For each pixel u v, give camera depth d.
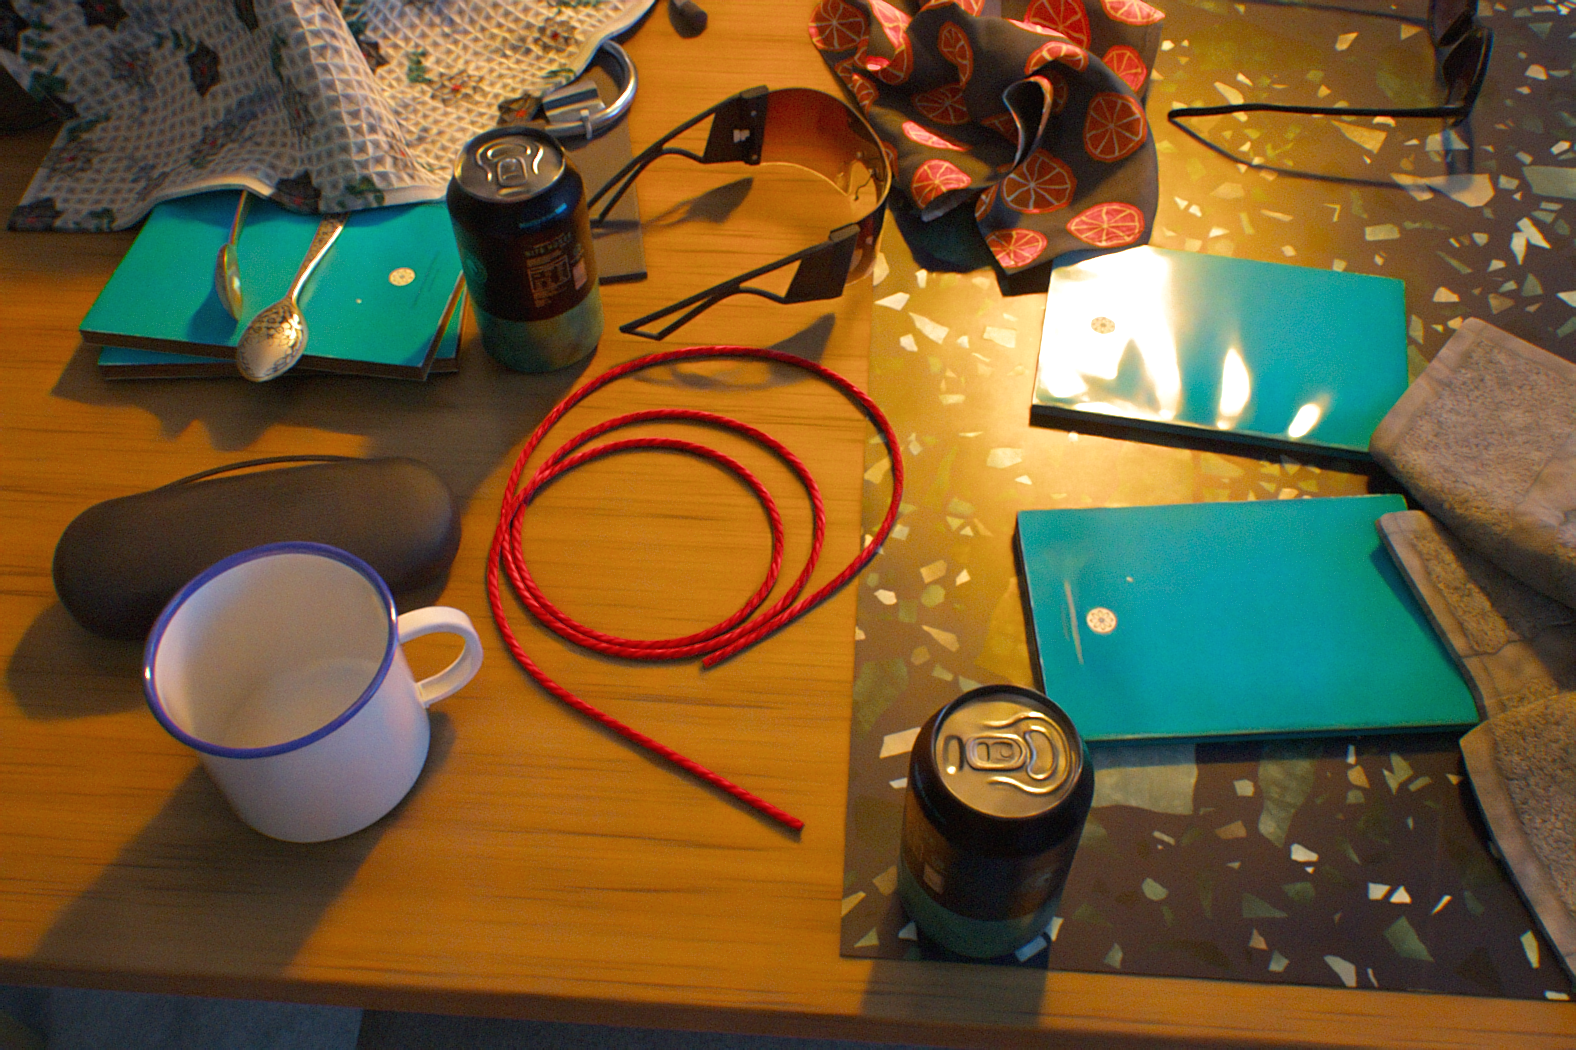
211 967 0.537
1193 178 0.774
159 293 0.707
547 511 0.655
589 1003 0.530
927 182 0.739
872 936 0.540
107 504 0.613
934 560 0.636
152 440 0.682
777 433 0.679
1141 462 0.665
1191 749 0.582
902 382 0.695
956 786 0.462
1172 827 0.563
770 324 0.719
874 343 0.709
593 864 0.558
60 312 0.730
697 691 0.601
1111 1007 0.524
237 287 0.702
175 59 0.785
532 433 0.681
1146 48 0.788
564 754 0.585
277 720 0.595
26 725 0.596
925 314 0.720
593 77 0.825
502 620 0.617
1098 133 0.765
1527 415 0.673
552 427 0.683
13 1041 1.226
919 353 0.705
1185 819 0.565
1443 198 0.763
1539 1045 0.514
